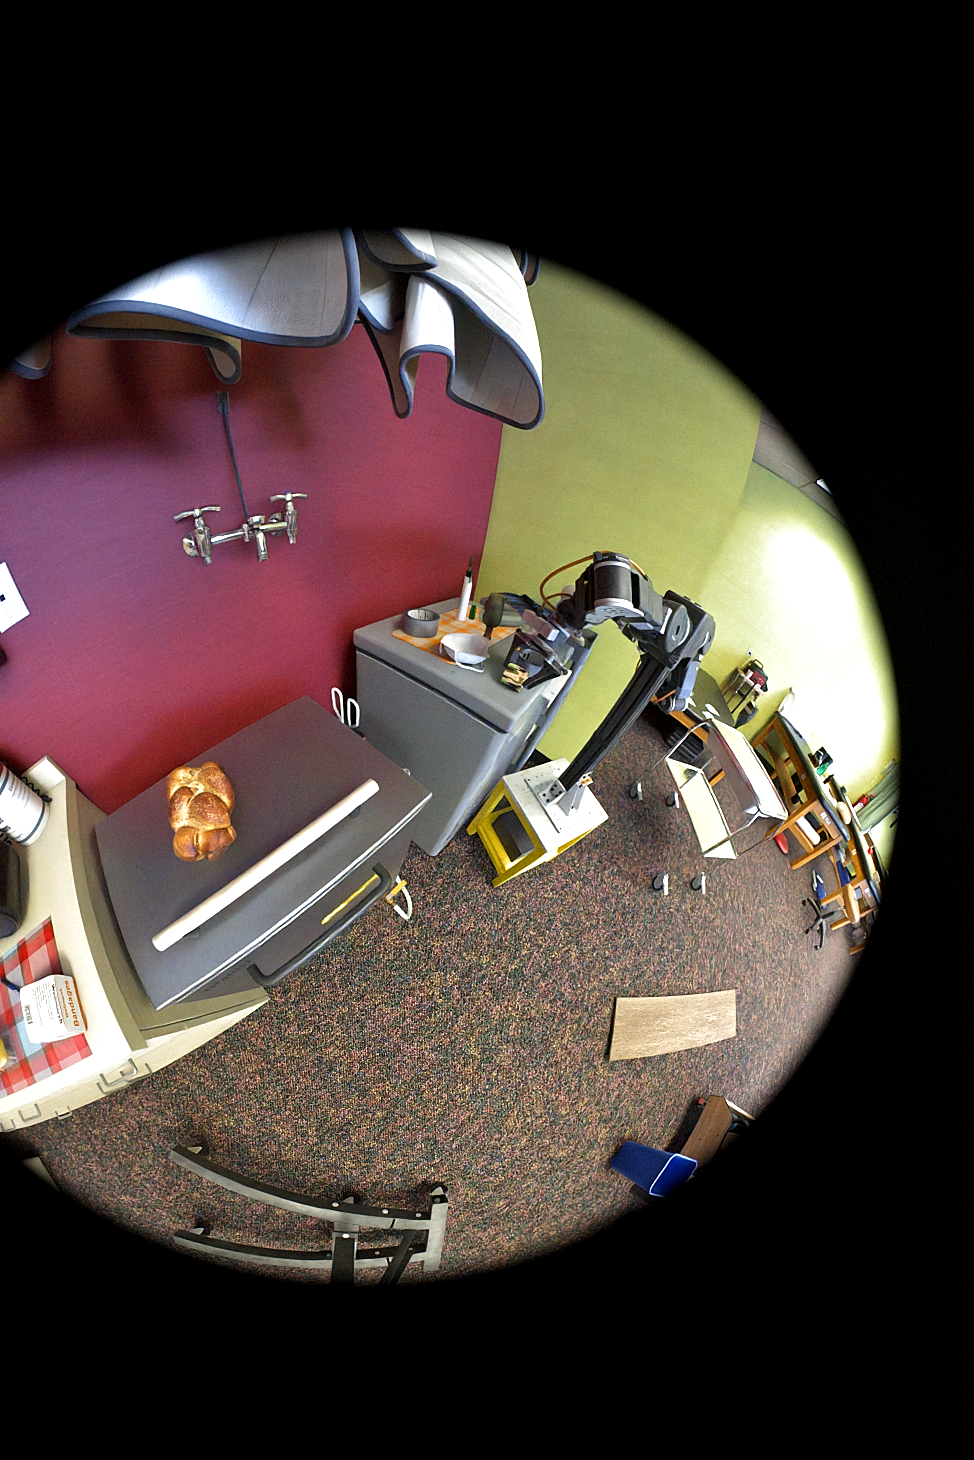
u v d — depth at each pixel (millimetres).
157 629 487
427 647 698
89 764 511
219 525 436
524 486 773
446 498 769
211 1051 641
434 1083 603
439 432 543
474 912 1062
